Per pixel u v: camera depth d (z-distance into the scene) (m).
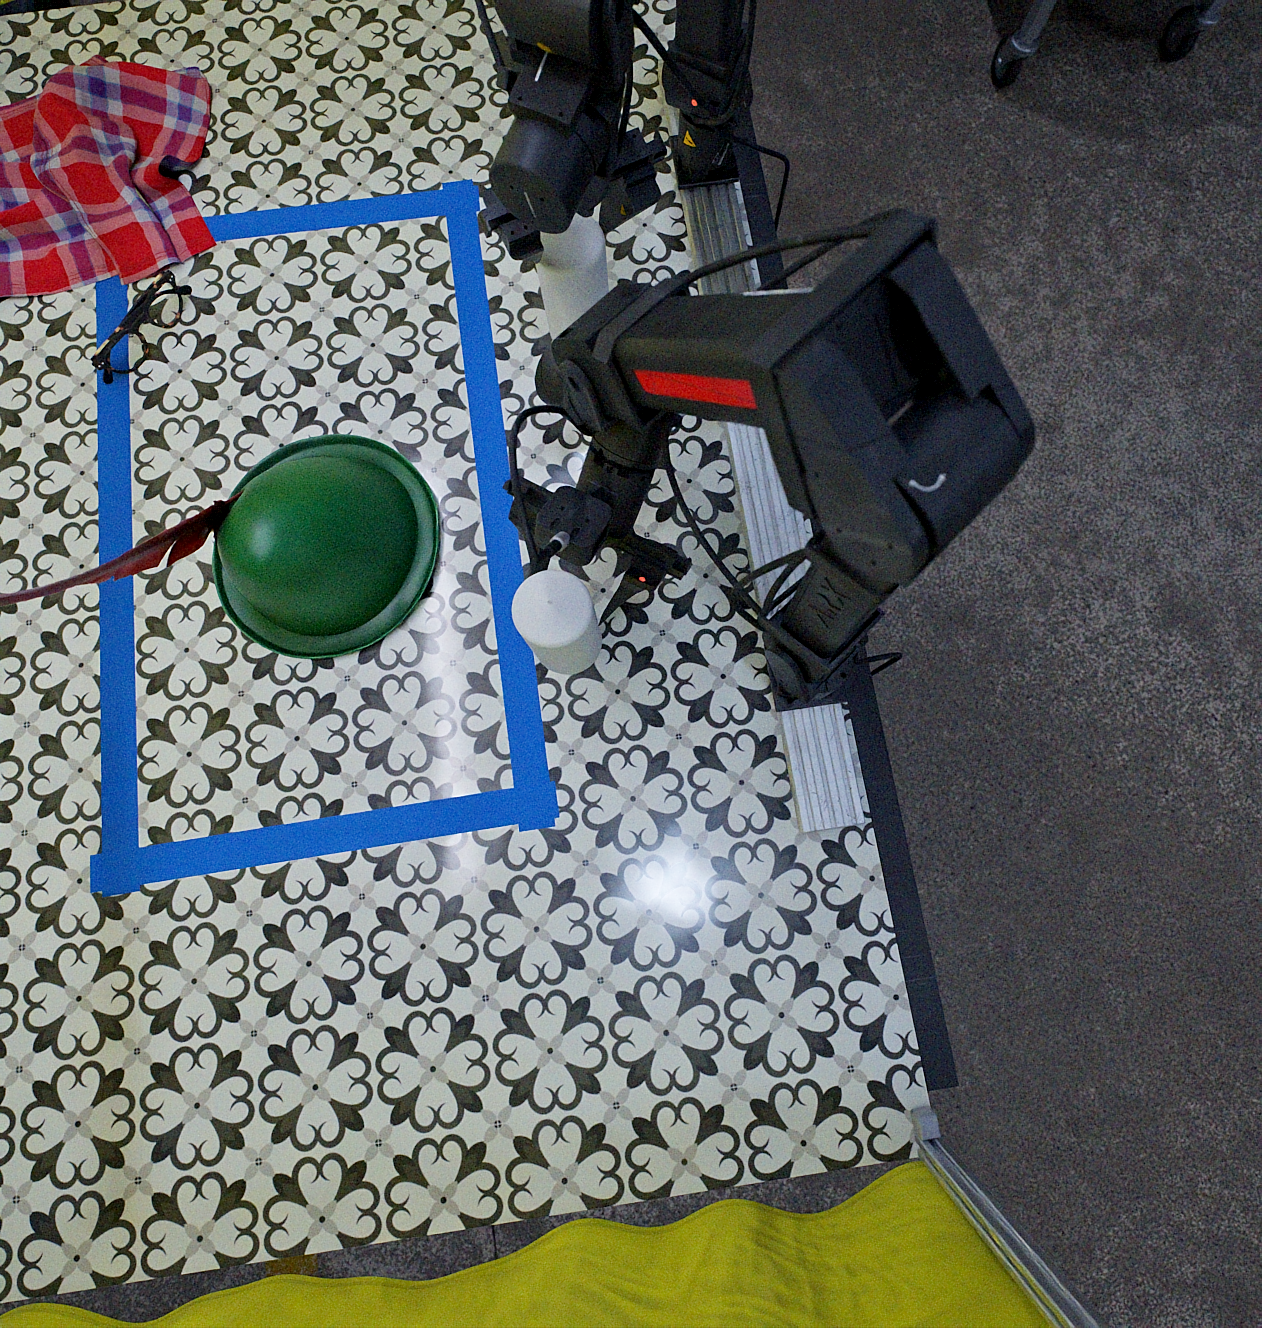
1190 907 1.342
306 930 0.678
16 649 0.736
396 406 0.784
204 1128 0.646
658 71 0.857
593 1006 0.662
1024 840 1.369
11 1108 0.652
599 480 0.561
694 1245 0.582
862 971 0.665
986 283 1.606
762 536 0.728
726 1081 0.648
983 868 1.360
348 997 0.666
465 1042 0.657
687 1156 0.637
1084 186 1.652
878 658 0.688
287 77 0.872
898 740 1.409
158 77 0.840
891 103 1.704
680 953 0.670
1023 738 1.407
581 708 0.716
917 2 1.761
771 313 0.336
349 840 0.694
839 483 0.313
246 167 0.847
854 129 1.691
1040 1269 0.452
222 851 0.693
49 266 0.819
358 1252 1.248
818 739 0.690
